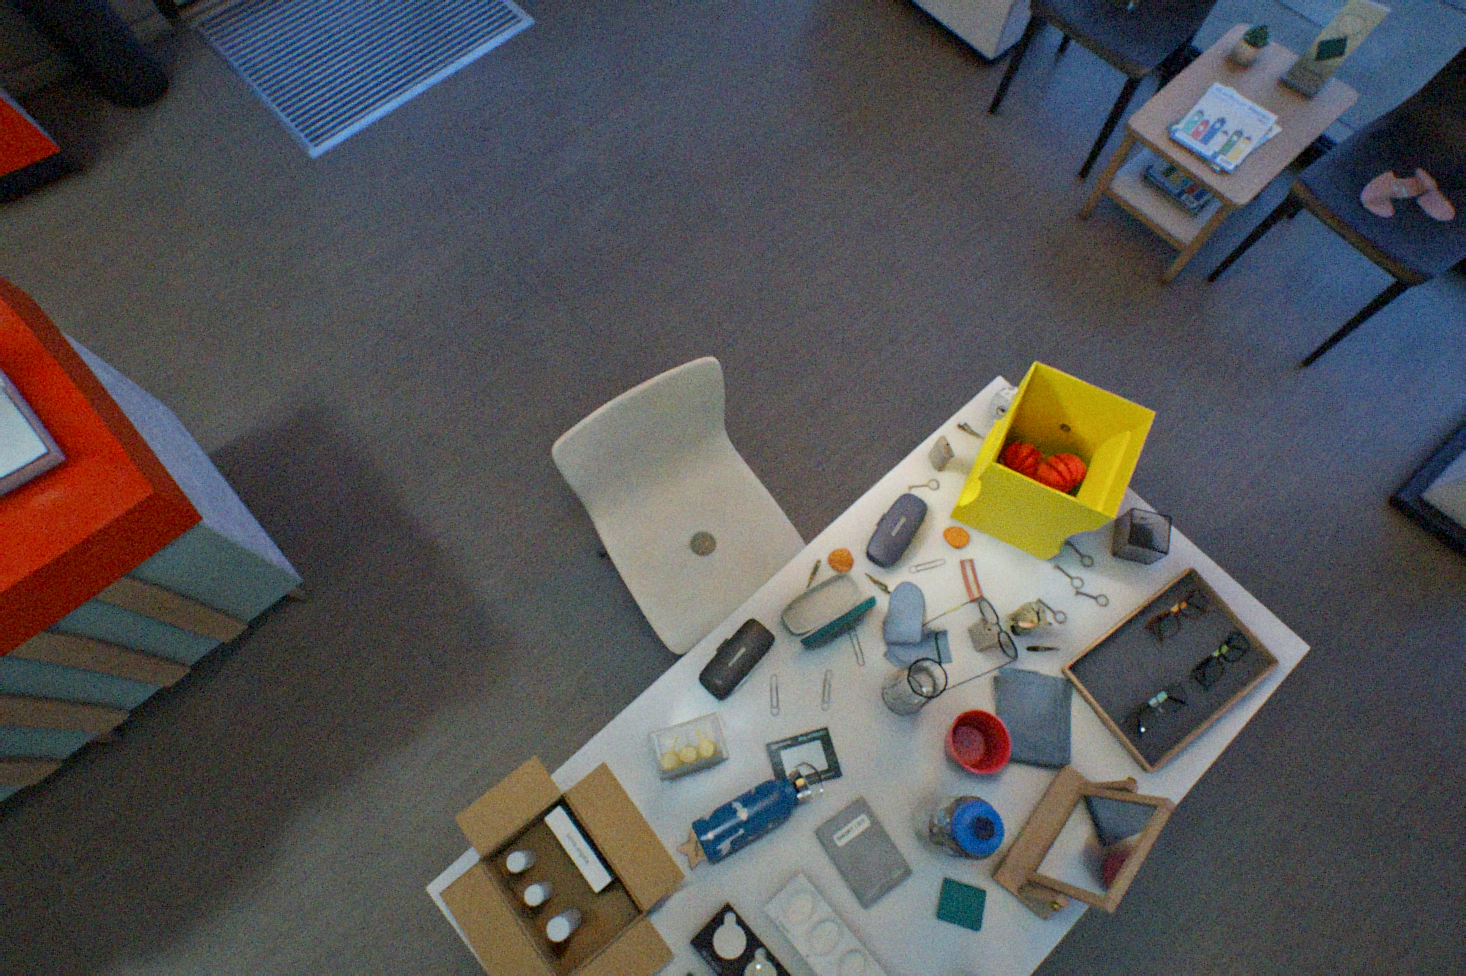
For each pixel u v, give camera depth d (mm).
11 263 2757
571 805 1444
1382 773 2295
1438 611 2452
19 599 1525
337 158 2930
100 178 2880
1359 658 2400
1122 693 1603
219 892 2141
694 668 1611
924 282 2805
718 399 1916
